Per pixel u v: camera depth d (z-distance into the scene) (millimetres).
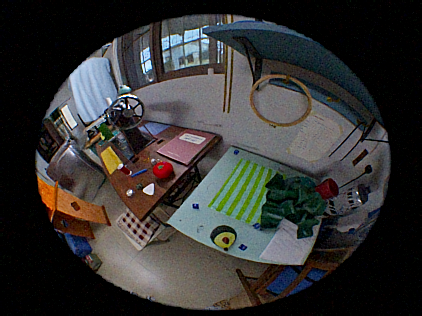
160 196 244
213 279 327
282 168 337
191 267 437
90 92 222
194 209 258
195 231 213
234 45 64
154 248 545
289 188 249
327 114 138
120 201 851
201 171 920
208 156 647
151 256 467
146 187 257
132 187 257
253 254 155
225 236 163
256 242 182
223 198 279
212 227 222
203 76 235
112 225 609
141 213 204
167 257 494
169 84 308
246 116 307
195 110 388
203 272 398
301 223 172
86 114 320
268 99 219
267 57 95
